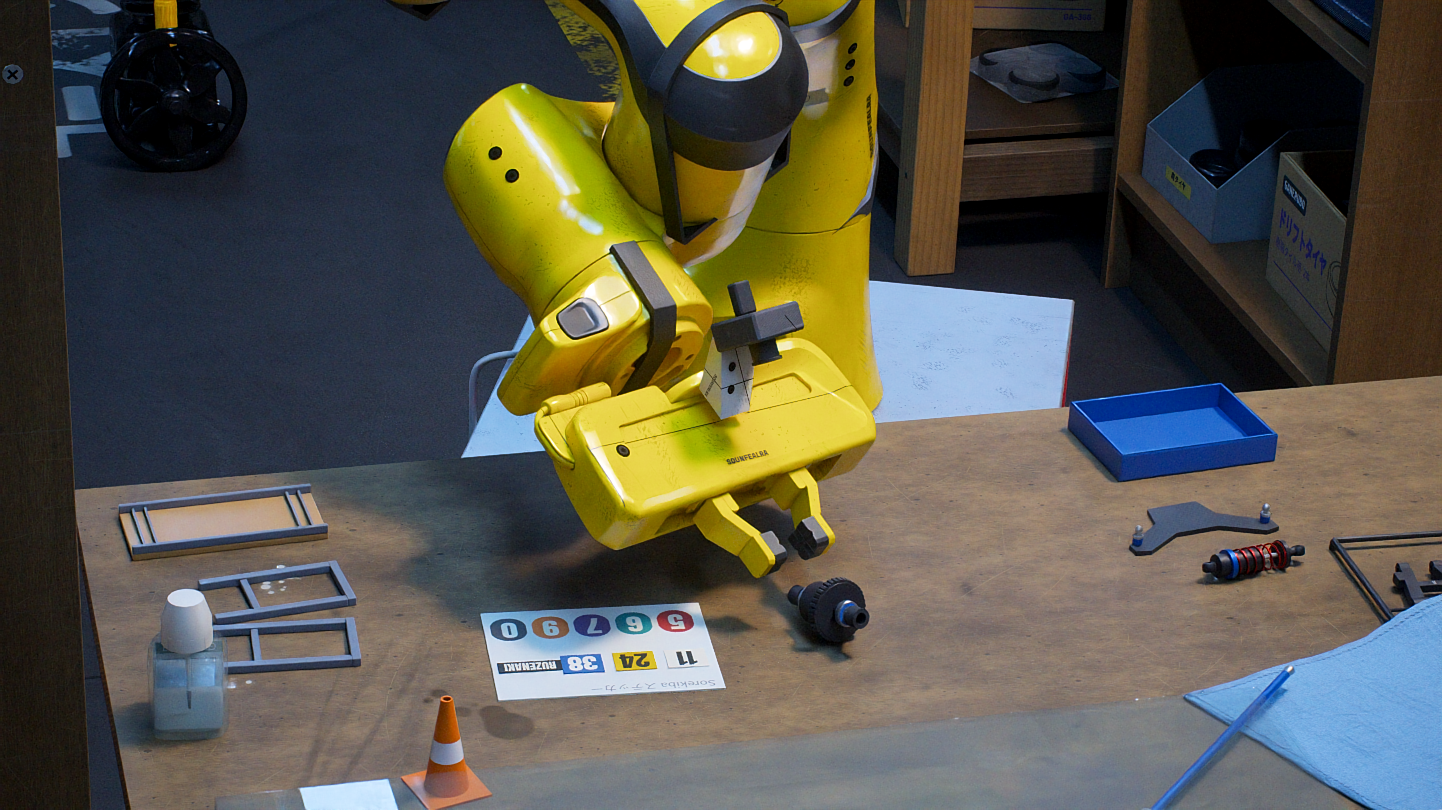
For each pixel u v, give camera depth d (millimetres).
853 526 1959
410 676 1792
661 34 1870
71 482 1371
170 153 4334
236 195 4222
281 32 4740
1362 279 3411
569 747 1736
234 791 1688
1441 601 1871
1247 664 1837
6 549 1377
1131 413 2092
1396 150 3354
